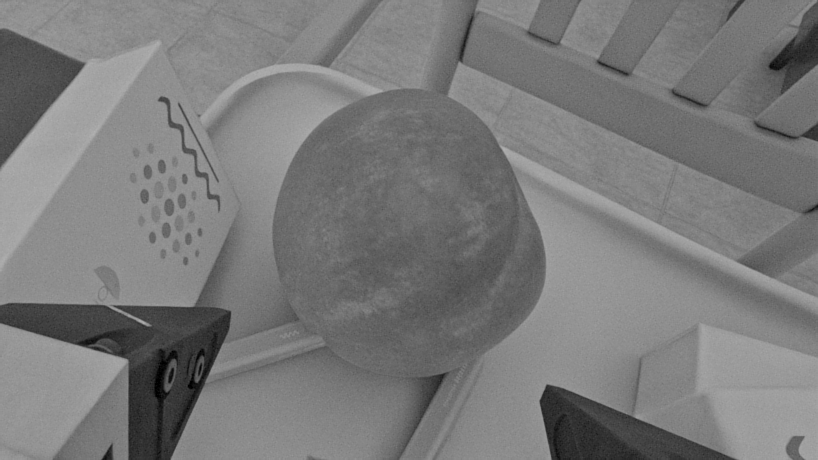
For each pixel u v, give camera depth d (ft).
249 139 0.792
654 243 0.638
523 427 0.582
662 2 1.098
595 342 0.616
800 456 0.338
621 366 0.600
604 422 0.306
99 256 0.479
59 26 5.036
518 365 0.613
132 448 0.263
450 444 0.583
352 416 0.607
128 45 4.807
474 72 4.338
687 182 3.714
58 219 0.437
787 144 1.140
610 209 0.651
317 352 0.643
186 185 0.585
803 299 0.575
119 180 0.495
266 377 0.635
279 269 0.528
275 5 4.889
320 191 0.456
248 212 0.736
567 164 3.866
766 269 1.334
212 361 0.411
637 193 3.708
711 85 1.159
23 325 0.270
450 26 1.426
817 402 0.352
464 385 0.573
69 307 0.334
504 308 0.443
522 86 1.458
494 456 0.572
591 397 0.588
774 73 4.108
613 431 0.288
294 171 0.505
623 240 0.661
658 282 0.641
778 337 0.596
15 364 0.222
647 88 1.244
